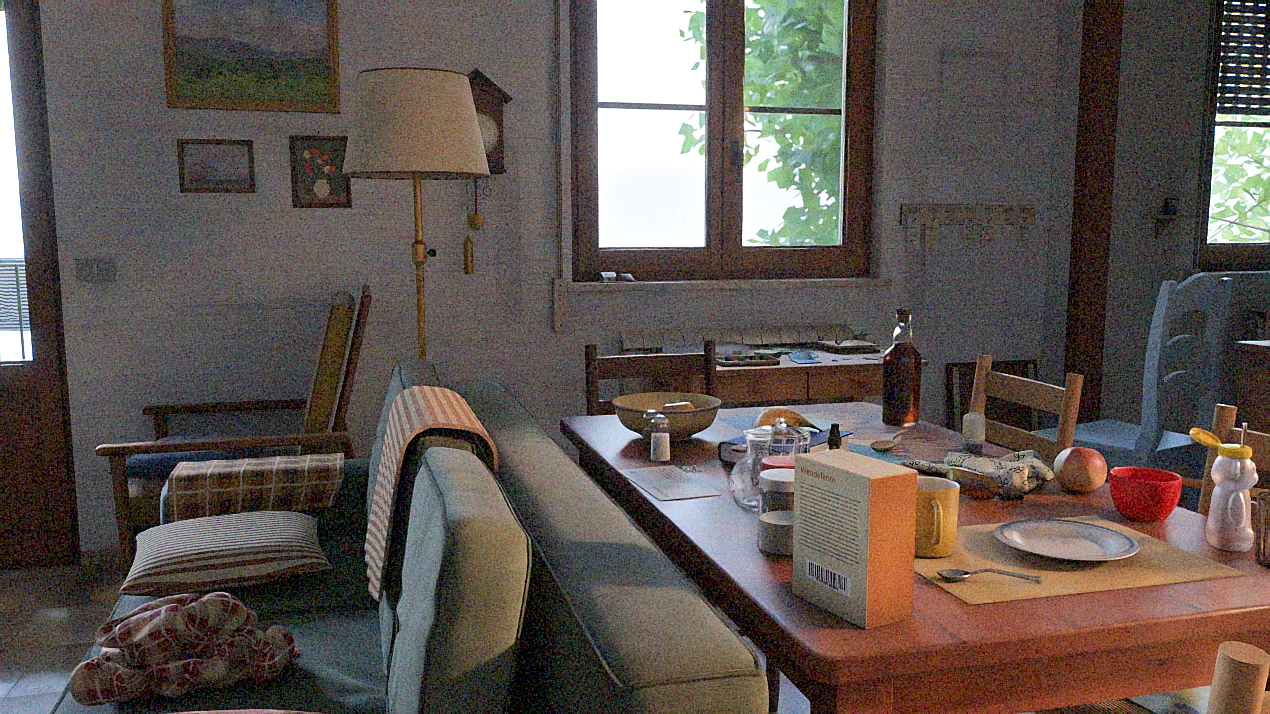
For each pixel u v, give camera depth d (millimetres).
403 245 3690
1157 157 4492
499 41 3689
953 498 1337
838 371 3537
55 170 3366
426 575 1134
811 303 4142
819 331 4057
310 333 3643
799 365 3481
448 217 3719
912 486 1123
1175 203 4464
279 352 3624
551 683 1140
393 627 1562
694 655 957
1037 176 4345
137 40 3382
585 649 1012
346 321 3025
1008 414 4368
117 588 3392
